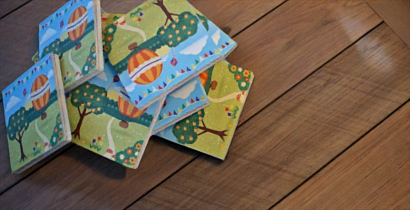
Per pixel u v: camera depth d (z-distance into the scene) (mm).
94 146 962
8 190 1030
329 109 1100
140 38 961
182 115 959
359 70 1131
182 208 1026
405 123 1094
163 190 1036
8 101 1063
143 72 939
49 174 1042
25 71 1113
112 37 972
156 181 1042
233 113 1013
